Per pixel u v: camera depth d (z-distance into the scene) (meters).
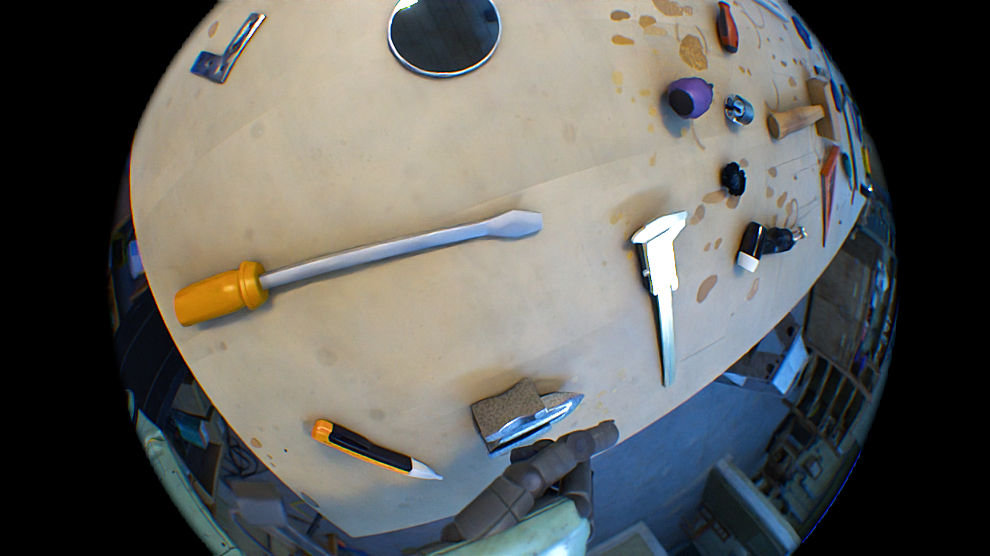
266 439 0.270
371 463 0.318
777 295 0.456
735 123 0.302
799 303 2.278
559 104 0.245
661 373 0.400
